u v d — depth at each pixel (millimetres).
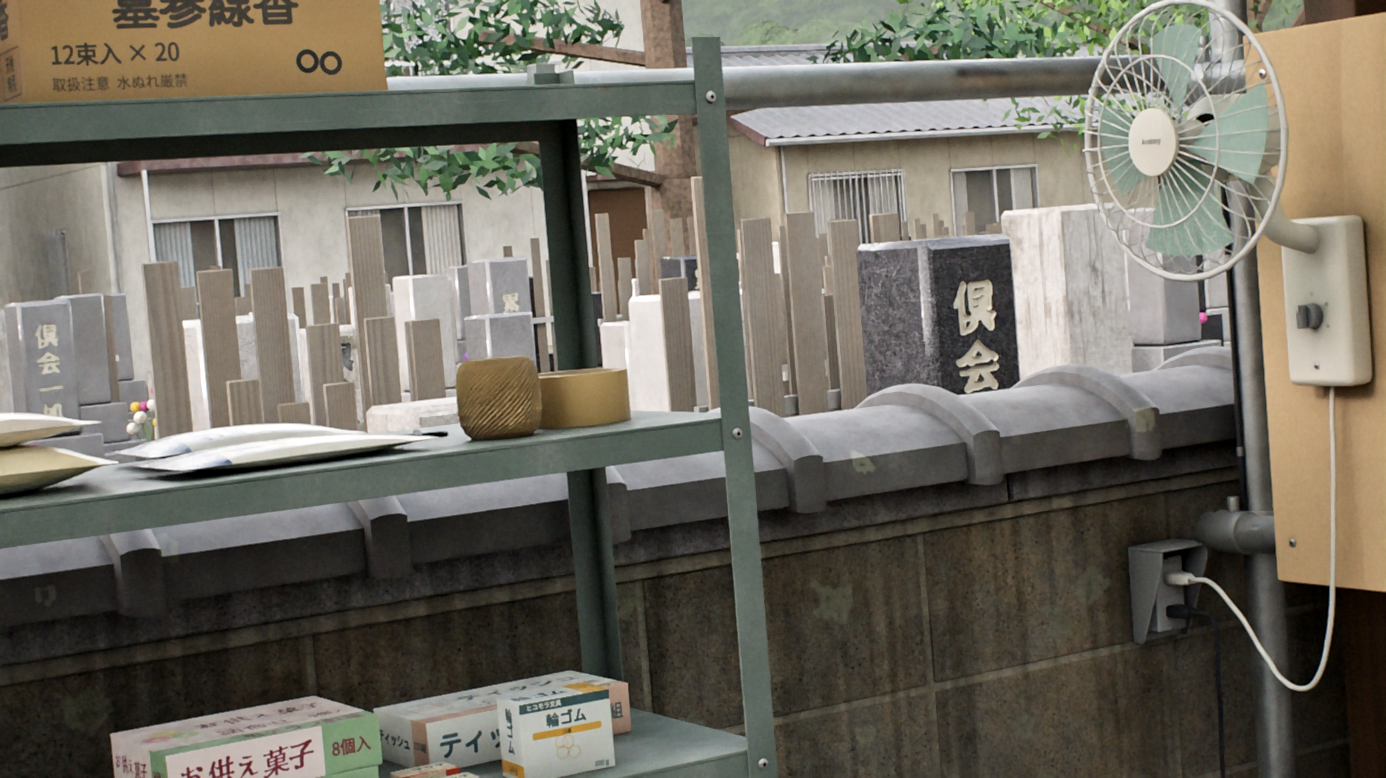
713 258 2151
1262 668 2967
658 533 2589
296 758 1986
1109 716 2980
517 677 2518
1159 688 3026
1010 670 2892
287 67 1975
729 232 2160
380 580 2408
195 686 2323
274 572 2293
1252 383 2940
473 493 2438
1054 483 2898
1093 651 2965
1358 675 3058
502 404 2096
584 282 2419
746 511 2174
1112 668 2981
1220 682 2926
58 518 1828
